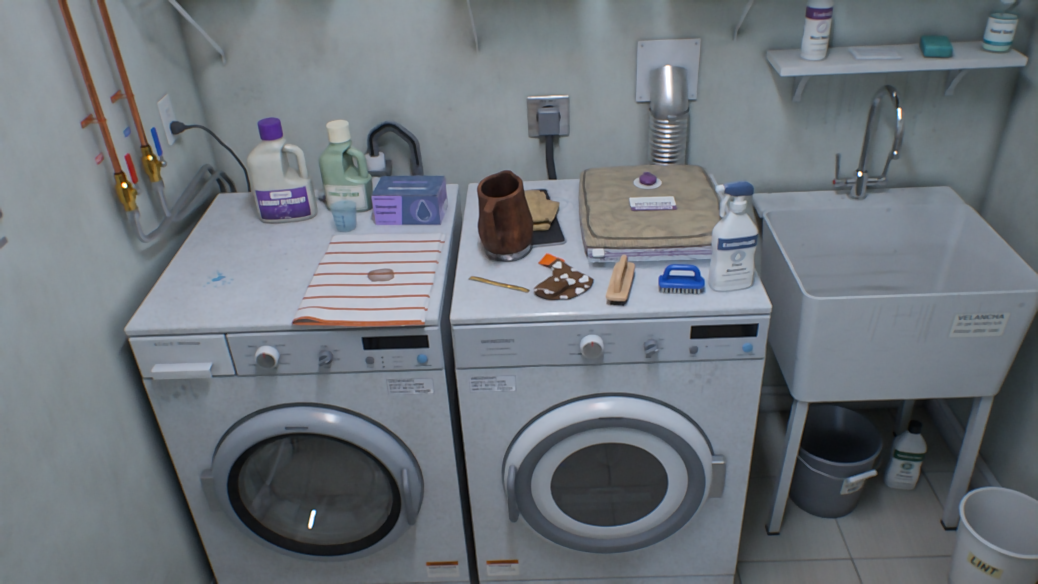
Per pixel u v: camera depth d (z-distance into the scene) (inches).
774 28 88.29
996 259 87.02
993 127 94.06
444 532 85.01
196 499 82.70
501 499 82.39
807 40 84.88
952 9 87.09
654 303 70.94
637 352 72.35
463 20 88.07
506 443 78.38
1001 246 86.14
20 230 60.02
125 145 75.71
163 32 84.23
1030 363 90.50
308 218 86.97
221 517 84.06
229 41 89.42
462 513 84.18
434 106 93.19
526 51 89.80
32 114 61.92
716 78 91.25
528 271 76.28
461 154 96.28
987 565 84.13
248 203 90.98
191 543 86.52
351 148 85.30
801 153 95.92
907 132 94.45
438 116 93.82
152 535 78.16
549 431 75.22
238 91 92.40
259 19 88.15
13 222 59.25
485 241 76.82
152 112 81.24
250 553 86.95
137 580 75.03
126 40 76.56
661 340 71.64
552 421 75.12
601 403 74.35
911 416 114.22
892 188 97.18
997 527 90.73
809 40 84.71
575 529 82.41
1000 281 86.24
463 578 88.85
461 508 83.42
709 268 72.20
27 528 59.58
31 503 60.15
